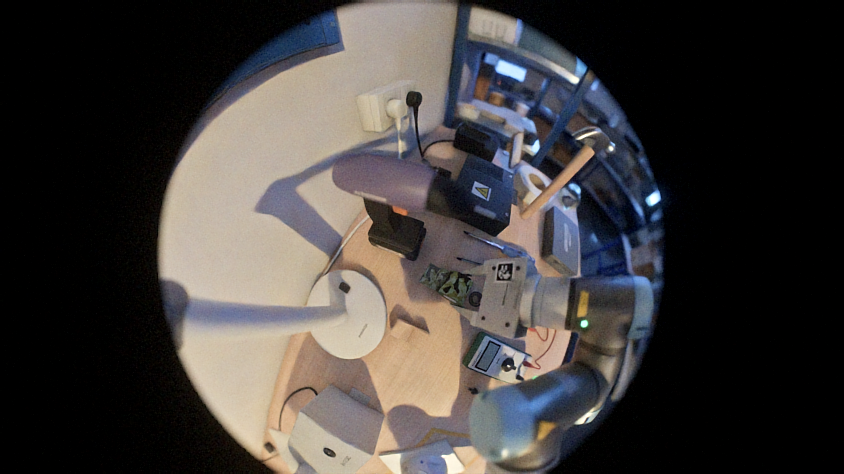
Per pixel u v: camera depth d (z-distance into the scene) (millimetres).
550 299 111
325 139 176
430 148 466
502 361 228
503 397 60
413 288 317
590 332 64
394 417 218
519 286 155
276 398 201
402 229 287
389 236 283
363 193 161
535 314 124
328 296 287
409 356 271
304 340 274
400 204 158
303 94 93
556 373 63
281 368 241
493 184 320
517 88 1132
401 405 231
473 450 162
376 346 268
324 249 314
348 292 291
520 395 56
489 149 391
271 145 104
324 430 111
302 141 143
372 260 337
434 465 131
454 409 223
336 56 77
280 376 232
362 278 304
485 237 353
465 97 645
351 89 145
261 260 162
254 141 81
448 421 211
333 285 296
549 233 325
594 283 74
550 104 1005
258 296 169
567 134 1008
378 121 203
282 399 204
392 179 140
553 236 302
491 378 245
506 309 159
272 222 162
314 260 295
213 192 60
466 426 201
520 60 217
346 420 156
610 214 1186
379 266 333
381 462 152
